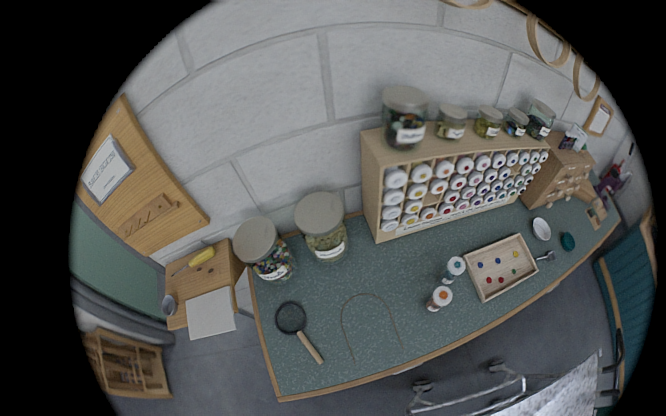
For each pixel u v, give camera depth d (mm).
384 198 456
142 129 199
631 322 841
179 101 210
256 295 591
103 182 187
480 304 570
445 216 630
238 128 323
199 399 1155
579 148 466
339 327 558
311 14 176
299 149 425
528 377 930
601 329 1235
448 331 546
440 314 565
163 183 310
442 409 1180
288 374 508
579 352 1198
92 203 190
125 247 384
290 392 488
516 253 621
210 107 257
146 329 1019
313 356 518
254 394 1223
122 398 913
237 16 128
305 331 554
